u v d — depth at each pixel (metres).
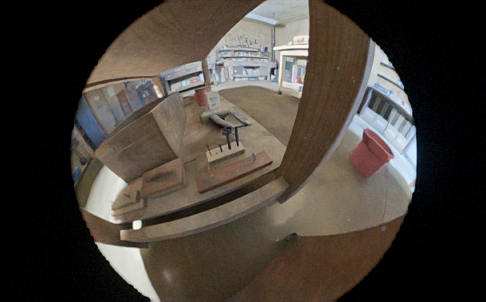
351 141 0.622
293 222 0.299
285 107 1.058
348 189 0.339
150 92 2.192
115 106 1.472
